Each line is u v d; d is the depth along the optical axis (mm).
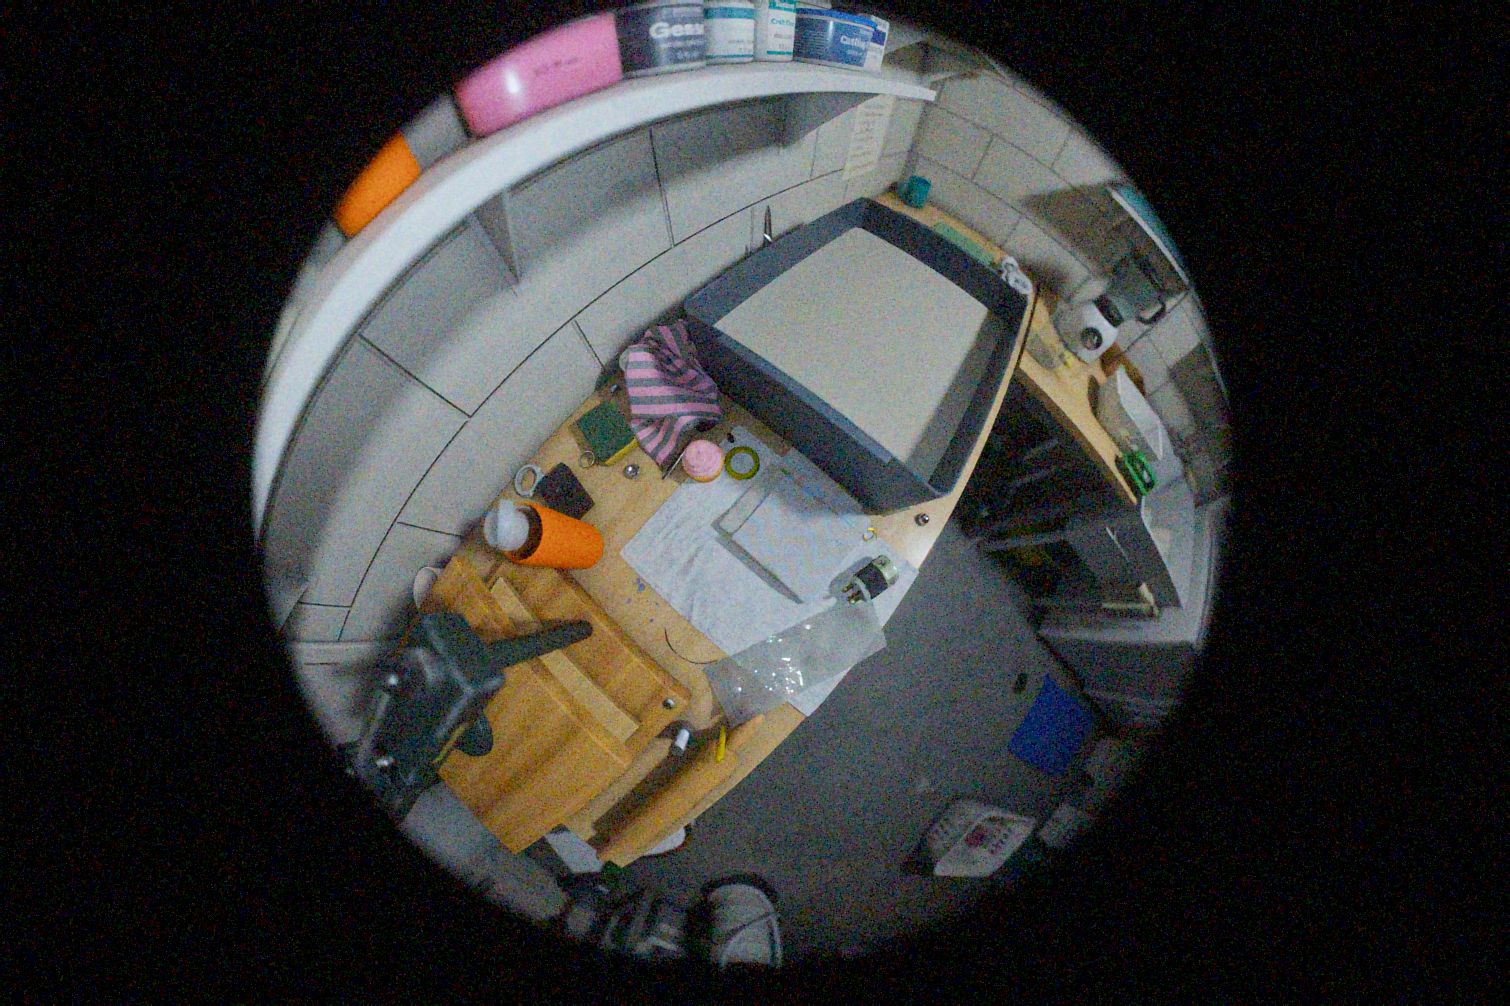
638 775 350
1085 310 506
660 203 347
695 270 511
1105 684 829
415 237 68
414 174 79
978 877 651
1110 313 439
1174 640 373
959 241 696
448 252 189
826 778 1003
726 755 331
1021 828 642
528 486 478
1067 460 974
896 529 463
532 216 235
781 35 122
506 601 368
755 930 483
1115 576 643
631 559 447
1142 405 469
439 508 369
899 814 917
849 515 458
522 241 248
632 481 482
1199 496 478
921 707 1088
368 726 79
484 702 153
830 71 138
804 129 340
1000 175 529
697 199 385
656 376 454
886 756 1025
